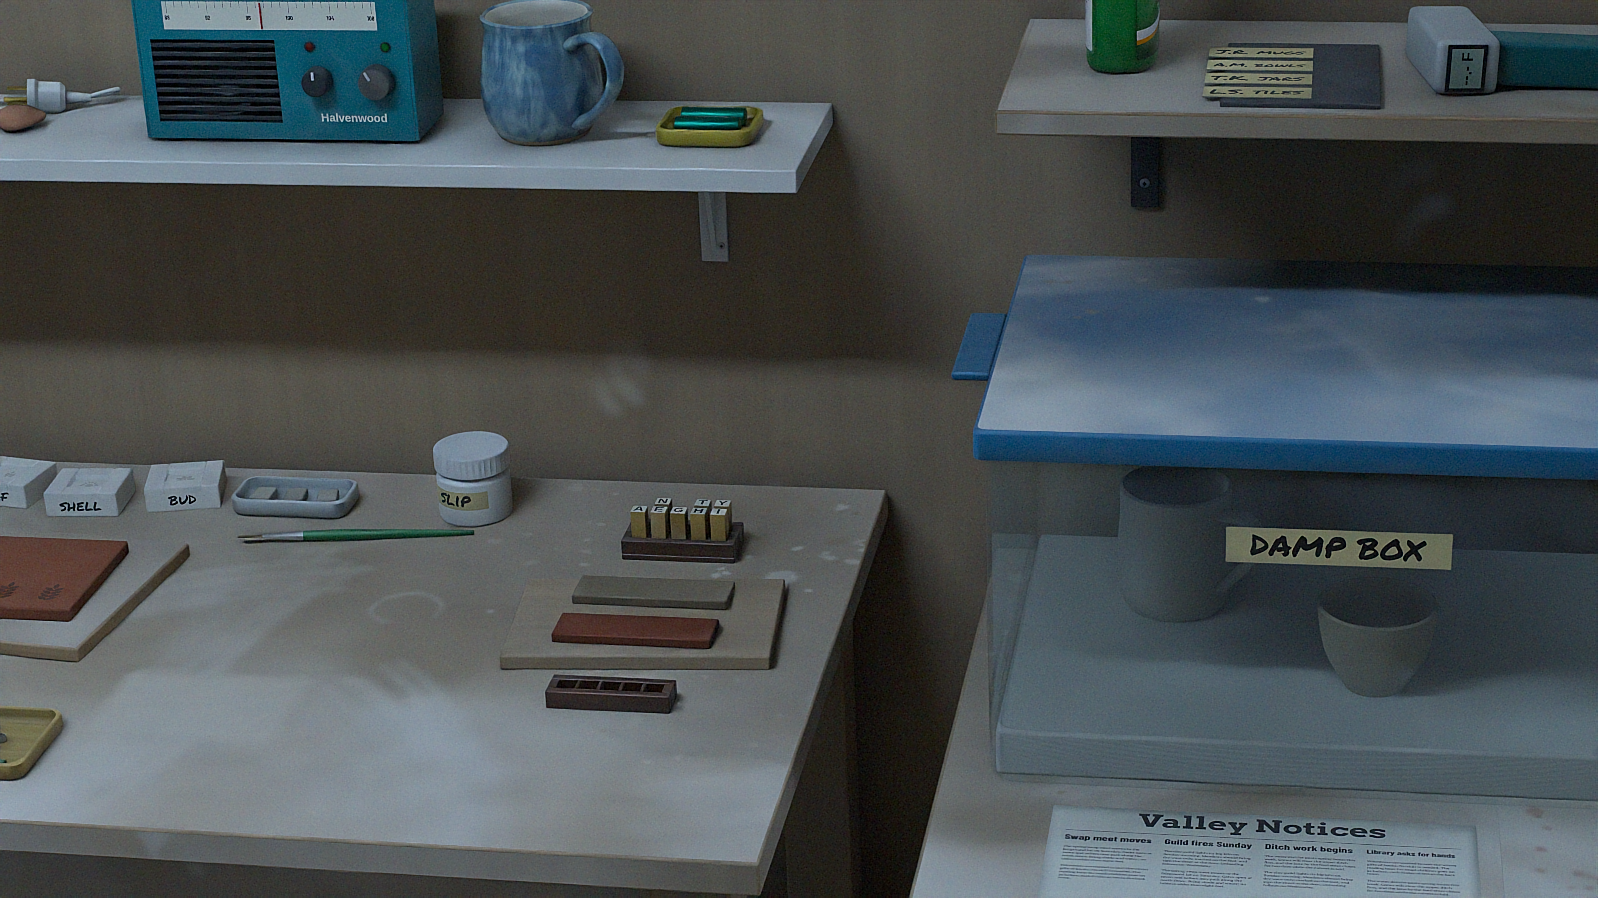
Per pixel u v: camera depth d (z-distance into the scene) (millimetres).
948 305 2417
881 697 2571
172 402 2570
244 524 2470
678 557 2372
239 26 2287
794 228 2412
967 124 2353
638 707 2146
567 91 2264
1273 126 2064
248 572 2386
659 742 2106
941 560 2509
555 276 2464
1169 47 2221
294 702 2181
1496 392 2048
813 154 2285
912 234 2397
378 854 1999
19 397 2593
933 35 2329
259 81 2304
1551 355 2106
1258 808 2089
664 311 2460
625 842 1984
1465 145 2294
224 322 2531
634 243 2440
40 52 2459
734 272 2436
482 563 2385
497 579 2357
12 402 2596
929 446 2469
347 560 2399
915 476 2482
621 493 2499
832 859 2547
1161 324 2189
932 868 2034
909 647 2547
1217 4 2282
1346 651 2121
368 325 2510
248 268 2507
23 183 2510
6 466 2552
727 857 1961
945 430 2461
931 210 2387
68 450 2606
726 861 1957
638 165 2237
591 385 2498
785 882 2661
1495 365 2093
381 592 2344
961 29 2323
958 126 2355
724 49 2362
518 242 2457
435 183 2263
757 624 2242
